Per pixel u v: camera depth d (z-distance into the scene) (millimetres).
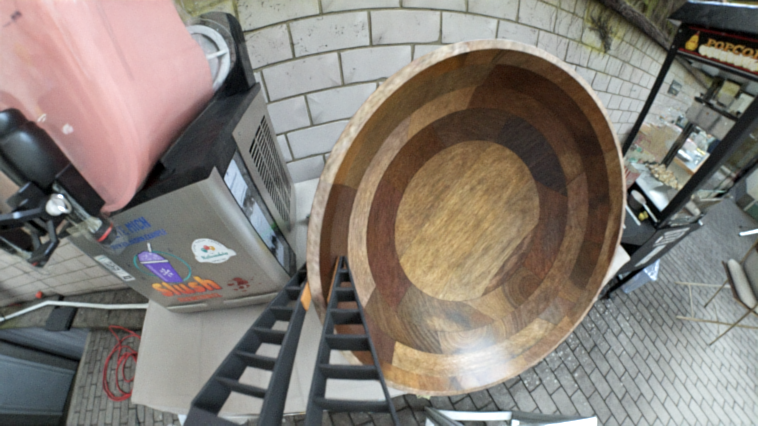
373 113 108
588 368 750
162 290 344
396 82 104
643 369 611
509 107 167
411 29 589
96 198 107
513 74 131
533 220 228
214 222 271
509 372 174
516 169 213
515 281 234
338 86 684
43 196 59
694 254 972
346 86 692
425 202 215
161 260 285
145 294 339
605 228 167
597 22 583
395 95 111
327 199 114
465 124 183
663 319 751
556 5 536
